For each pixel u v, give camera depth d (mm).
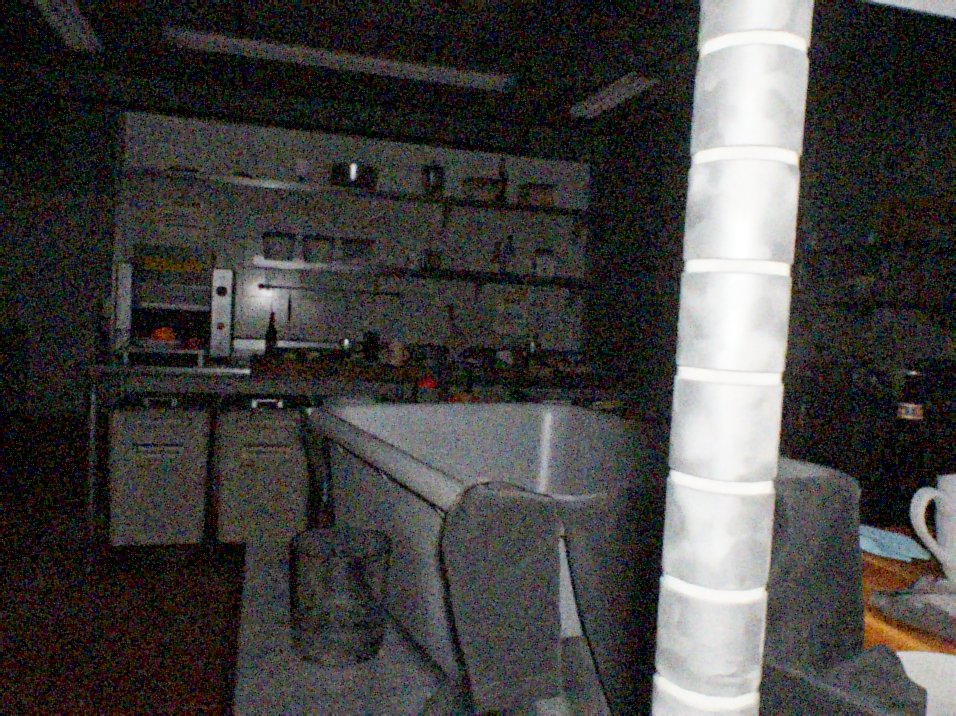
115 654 2540
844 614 594
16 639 2608
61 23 4871
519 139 7170
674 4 4216
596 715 496
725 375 175
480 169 4323
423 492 555
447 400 2243
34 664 2445
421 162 4230
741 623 177
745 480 175
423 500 605
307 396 3961
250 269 4024
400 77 5883
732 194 172
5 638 2612
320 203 4098
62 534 3740
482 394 4419
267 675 591
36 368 6201
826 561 592
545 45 5000
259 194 4010
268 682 580
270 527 3438
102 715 2176
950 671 531
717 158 175
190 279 3536
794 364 4758
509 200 4382
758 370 173
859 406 3880
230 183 3684
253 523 3416
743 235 172
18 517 3973
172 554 3544
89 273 6258
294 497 3455
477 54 5249
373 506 723
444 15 4580
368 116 6779
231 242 3989
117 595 3032
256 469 3398
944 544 771
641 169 7530
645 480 852
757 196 171
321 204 4100
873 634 663
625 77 5441
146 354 3765
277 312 4076
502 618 470
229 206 3974
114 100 6221
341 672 602
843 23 4363
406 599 659
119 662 2487
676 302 5068
